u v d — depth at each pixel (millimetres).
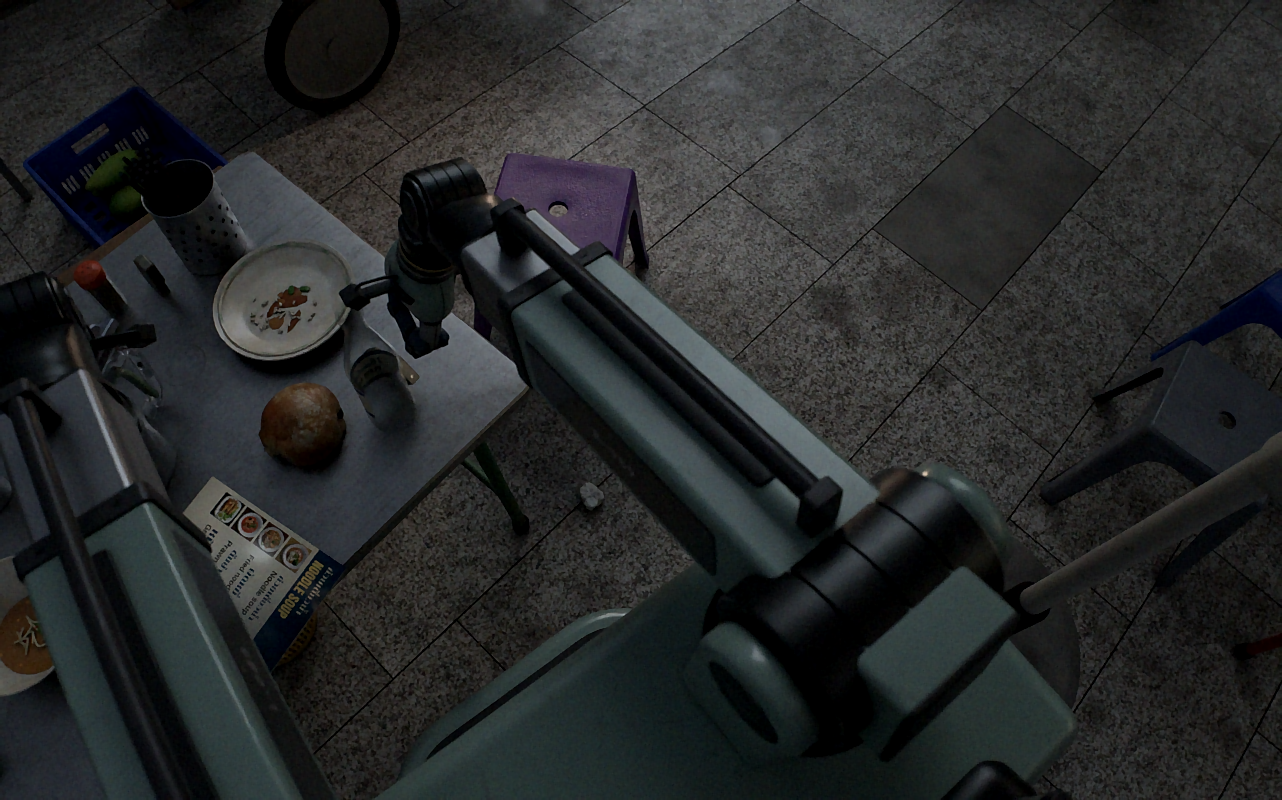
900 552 431
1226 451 1316
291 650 1334
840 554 435
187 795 355
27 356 513
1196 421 1337
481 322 1553
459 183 682
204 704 399
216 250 1060
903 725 397
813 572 432
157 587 428
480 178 696
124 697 371
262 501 964
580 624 1186
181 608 423
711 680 476
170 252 1108
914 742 562
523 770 543
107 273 1089
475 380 1047
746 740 496
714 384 481
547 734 554
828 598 419
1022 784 549
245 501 960
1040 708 575
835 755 557
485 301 633
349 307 777
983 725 569
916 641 411
